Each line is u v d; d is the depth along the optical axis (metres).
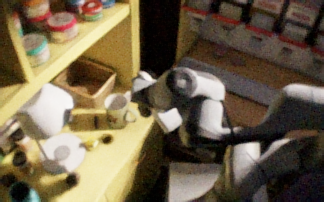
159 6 1.721
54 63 0.723
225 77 1.424
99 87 1.303
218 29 1.578
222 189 0.936
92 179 0.974
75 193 0.930
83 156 1.020
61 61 0.747
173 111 0.781
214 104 0.630
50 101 0.771
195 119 0.620
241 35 1.529
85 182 0.963
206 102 0.626
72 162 0.999
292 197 1.433
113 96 1.123
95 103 1.185
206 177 1.185
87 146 1.038
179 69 0.593
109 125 1.147
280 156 0.749
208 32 1.626
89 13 0.846
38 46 0.679
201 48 1.602
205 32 1.636
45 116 0.762
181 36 1.361
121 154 1.057
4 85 0.654
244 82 1.404
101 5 0.863
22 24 0.855
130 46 1.119
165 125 0.767
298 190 1.358
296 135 1.176
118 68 1.253
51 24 0.755
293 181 1.358
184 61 1.501
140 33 1.970
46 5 0.792
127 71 1.236
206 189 1.144
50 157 1.008
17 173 0.964
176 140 1.693
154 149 1.484
